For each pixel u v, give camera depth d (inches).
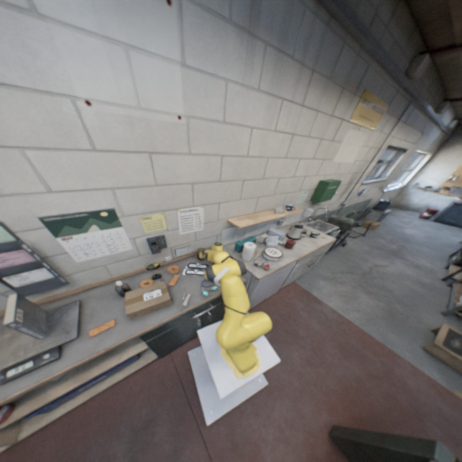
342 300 81.91
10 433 35.86
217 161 42.40
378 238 147.40
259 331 25.99
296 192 74.49
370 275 100.64
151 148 32.46
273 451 39.52
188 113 32.28
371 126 74.39
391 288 91.81
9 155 23.36
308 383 51.59
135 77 25.43
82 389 41.98
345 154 77.51
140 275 50.14
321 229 101.31
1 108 20.73
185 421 42.83
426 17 48.69
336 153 72.91
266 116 42.15
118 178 32.52
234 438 40.88
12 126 22.00
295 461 38.46
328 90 48.06
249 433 41.76
